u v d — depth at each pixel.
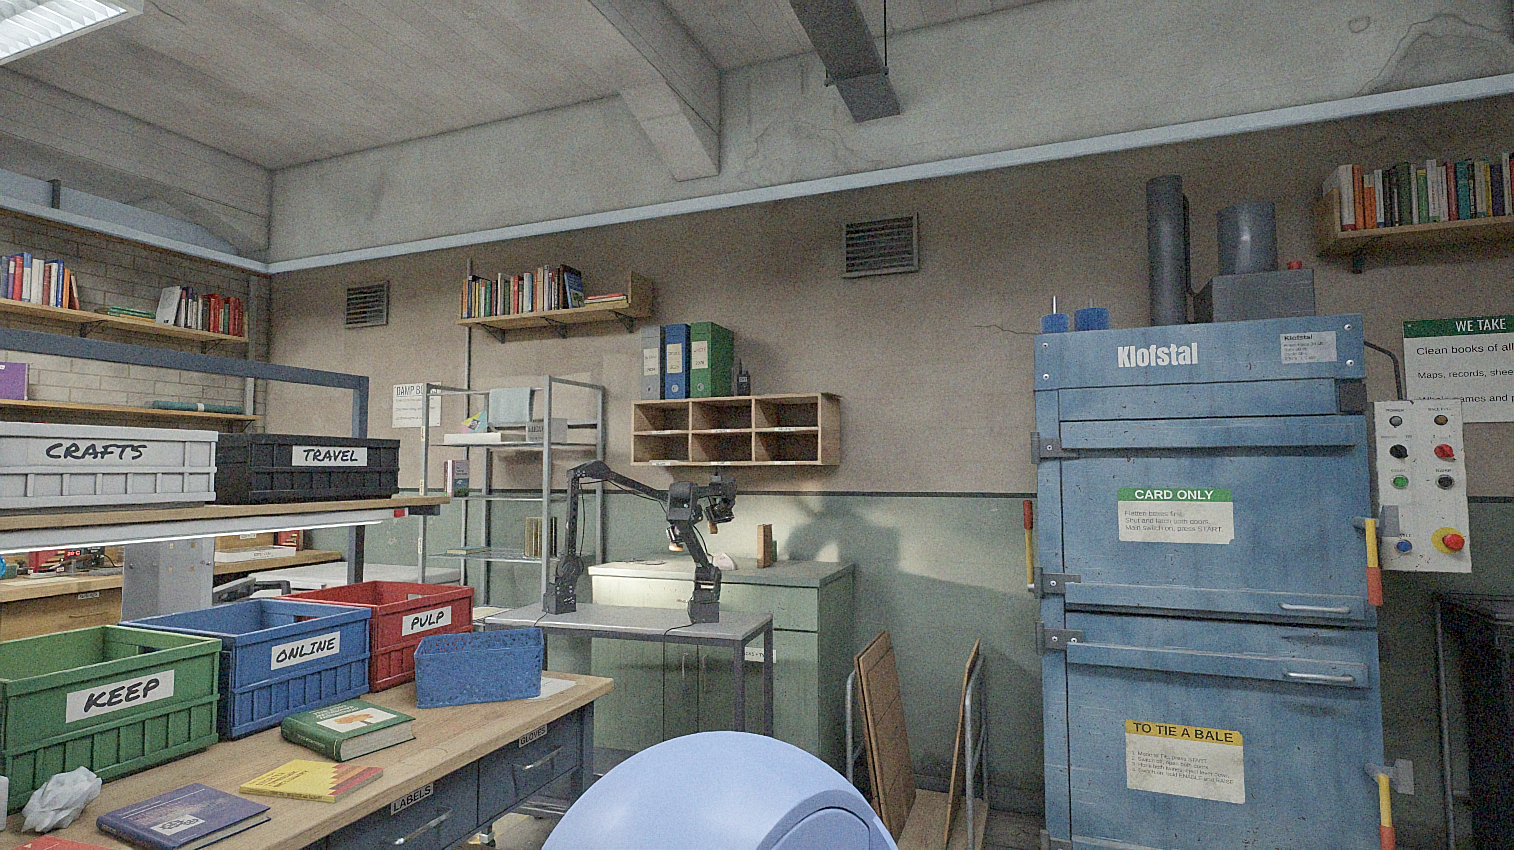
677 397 3.265
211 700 1.335
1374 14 2.636
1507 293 2.458
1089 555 2.248
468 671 1.596
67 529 1.219
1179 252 2.453
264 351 4.654
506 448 3.943
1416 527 2.029
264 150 4.452
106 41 3.318
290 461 1.596
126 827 1.013
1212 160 2.798
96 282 3.838
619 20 2.737
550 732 1.622
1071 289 2.955
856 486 3.233
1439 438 2.021
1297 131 2.702
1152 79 2.889
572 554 2.754
